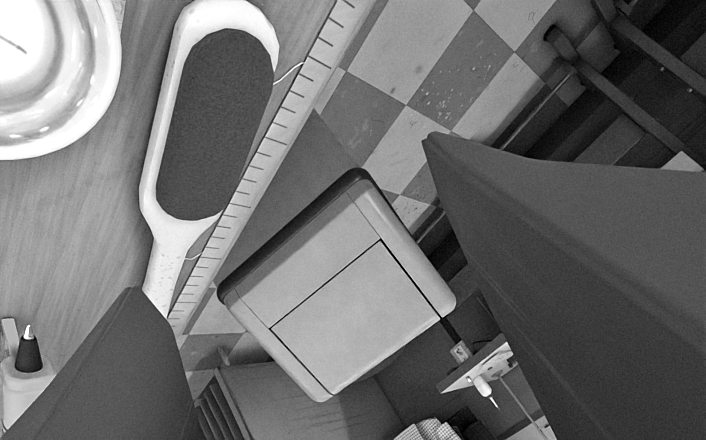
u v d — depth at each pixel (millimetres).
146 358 83
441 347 2514
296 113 274
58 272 289
